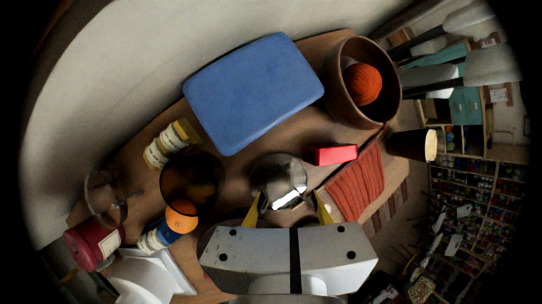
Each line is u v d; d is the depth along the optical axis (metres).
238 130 0.161
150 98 0.174
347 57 0.228
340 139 0.268
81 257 0.078
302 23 0.209
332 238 0.087
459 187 1.075
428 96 0.274
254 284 0.067
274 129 0.243
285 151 0.249
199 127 0.221
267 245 0.089
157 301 0.137
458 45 0.463
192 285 0.234
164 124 0.208
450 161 1.098
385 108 0.219
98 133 0.130
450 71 0.241
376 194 0.292
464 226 0.910
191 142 0.192
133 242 0.203
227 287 0.082
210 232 0.204
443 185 1.268
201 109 0.151
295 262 0.073
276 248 0.086
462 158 0.926
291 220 0.262
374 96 0.187
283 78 0.166
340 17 0.226
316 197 0.171
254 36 0.192
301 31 0.238
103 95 0.095
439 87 0.214
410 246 1.630
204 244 0.201
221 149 0.158
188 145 0.190
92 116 0.099
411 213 1.486
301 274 0.066
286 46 0.163
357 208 0.279
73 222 0.153
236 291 0.083
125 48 0.076
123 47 0.073
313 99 0.173
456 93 0.712
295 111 0.170
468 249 0.756
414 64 1.023
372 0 0.175
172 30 0.099
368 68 0.174
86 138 0.111
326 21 0.228
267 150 0.244
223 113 0.157
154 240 0.165
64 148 0.078
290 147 0.250
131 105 0.151
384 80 0.216
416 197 1.475
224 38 0.161
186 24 0.103
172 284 0.195
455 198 1.074
